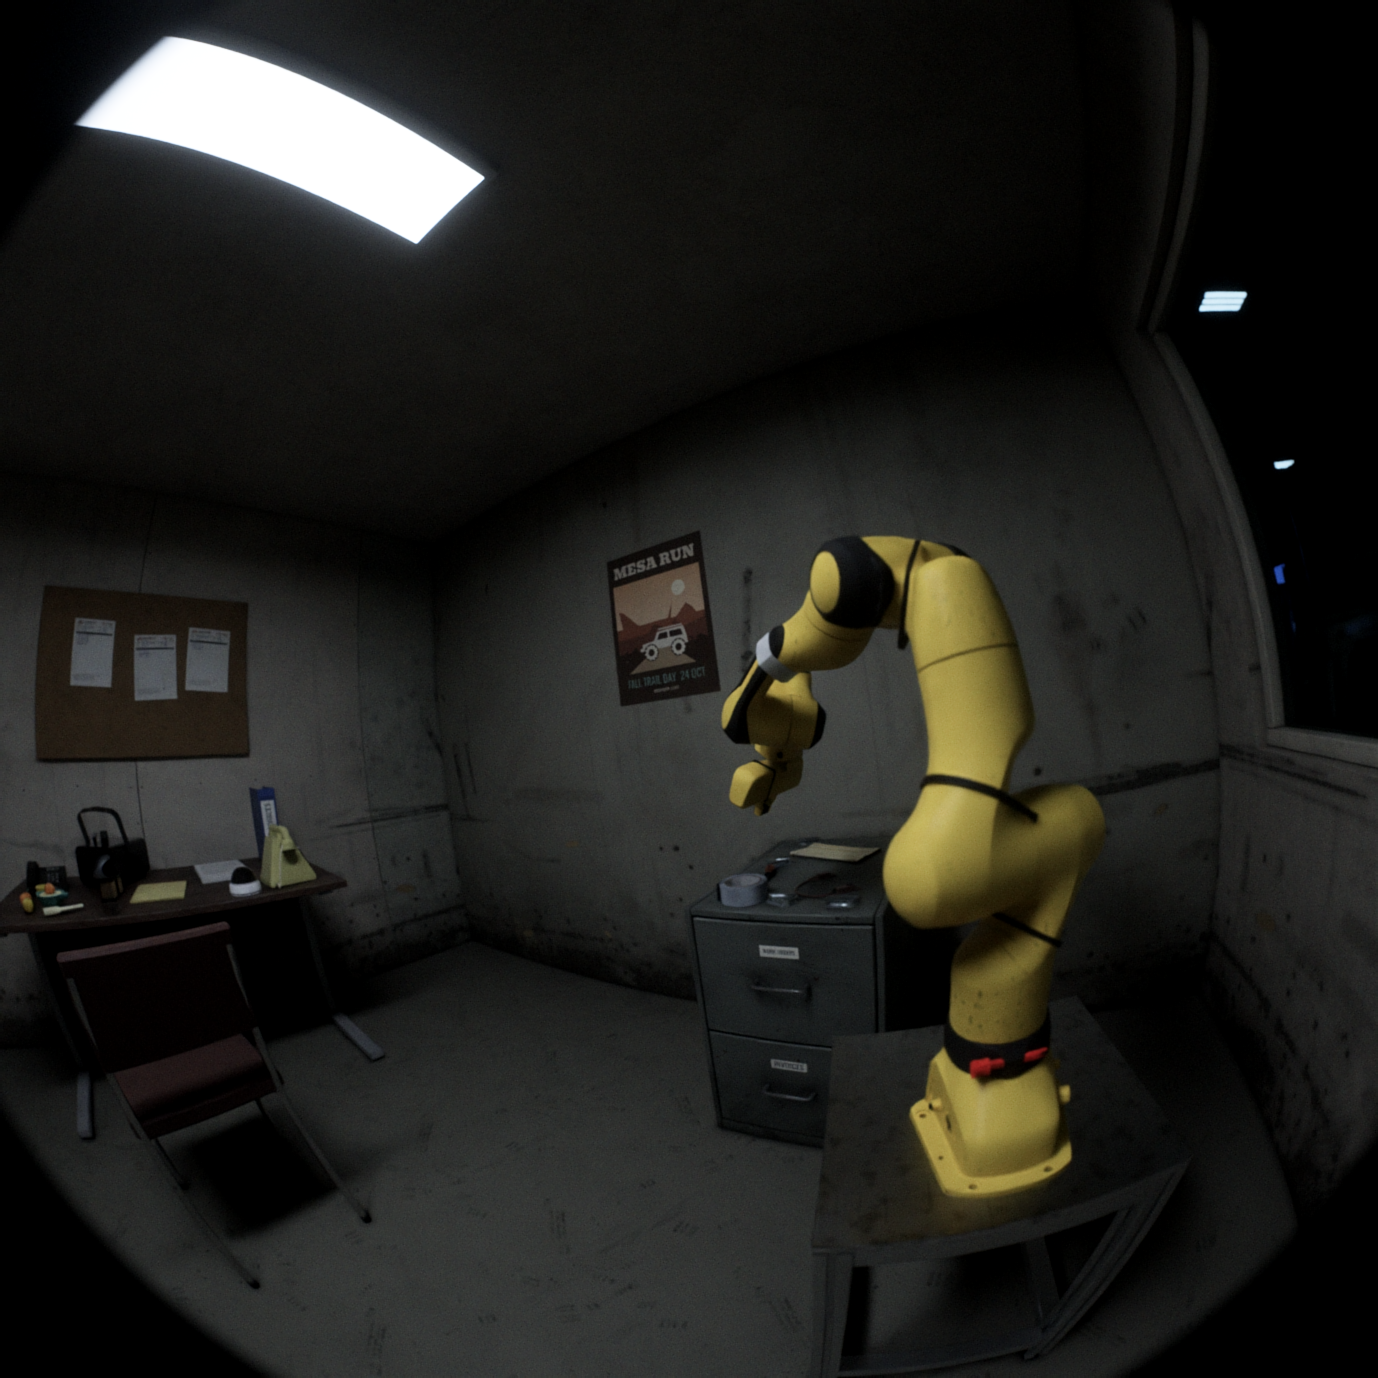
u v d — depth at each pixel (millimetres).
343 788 2110
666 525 1930
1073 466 1197
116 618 1147
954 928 1349
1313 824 464
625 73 512
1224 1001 686
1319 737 490
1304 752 548
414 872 2360
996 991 364
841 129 673
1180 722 1028
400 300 1028
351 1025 1410
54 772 816
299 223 626
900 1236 235
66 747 879
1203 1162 307
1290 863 532
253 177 423
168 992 428
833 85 546
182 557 1463
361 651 2321
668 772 1894
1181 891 972
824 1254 243
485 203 798
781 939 980
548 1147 946
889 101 568
